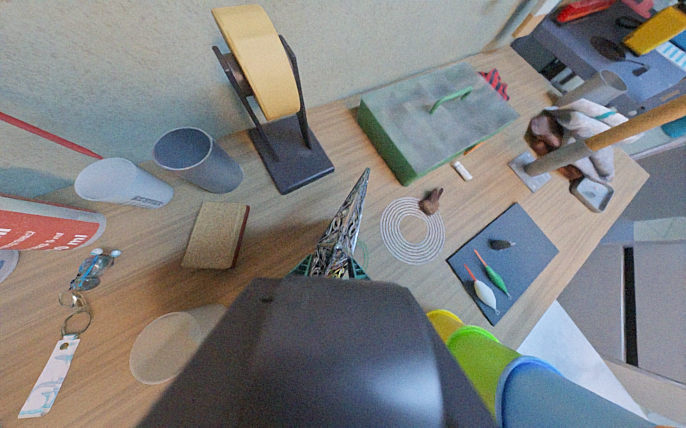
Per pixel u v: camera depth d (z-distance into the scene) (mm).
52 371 195
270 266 269
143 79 213
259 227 285
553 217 391
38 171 234
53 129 209
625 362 637
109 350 211
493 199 381
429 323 73
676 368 548
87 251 239
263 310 65
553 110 479
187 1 182
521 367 152
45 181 247
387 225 321
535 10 446
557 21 571
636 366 619
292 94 176
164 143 224
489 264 322
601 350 691
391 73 437
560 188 424
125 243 249
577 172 417
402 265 302
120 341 215
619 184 465
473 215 359
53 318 213
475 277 309
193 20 195
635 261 752
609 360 662
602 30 624
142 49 193
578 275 889
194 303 239
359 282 60
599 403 113
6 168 215
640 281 709
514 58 595
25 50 158
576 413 112
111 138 246
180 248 258
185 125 283
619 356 648
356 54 340
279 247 280
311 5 240
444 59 506
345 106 401
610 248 845
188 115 273
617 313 711
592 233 394
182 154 250
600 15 672
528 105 517
